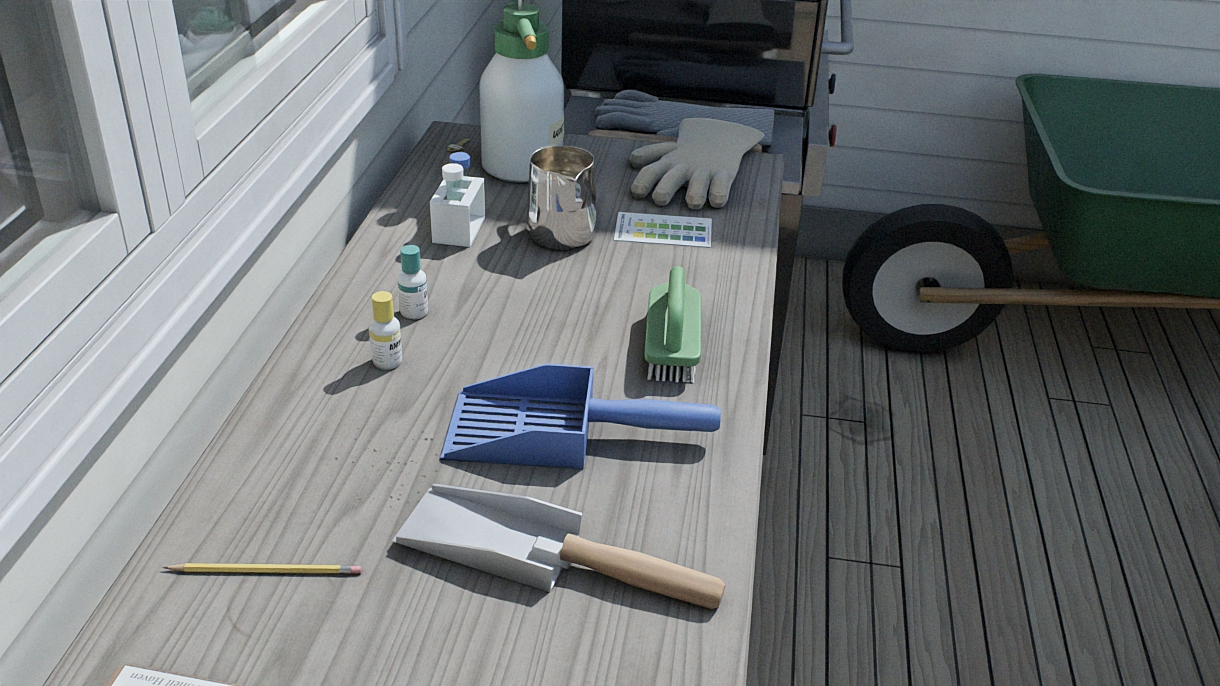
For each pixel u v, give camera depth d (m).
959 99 2.966
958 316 2.818
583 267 1.439
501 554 0.986
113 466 1.024
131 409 1.044
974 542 2.350
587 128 1.901
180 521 1.047
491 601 0.982
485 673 0.919
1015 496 2.469
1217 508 2.459
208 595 0.976
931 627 2.159
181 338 1.085
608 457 1.142
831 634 2.137
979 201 3.113
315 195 1.425
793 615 2.172
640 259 1.460
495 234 1.499
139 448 1.066
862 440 2.608
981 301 2.694
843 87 2.995
